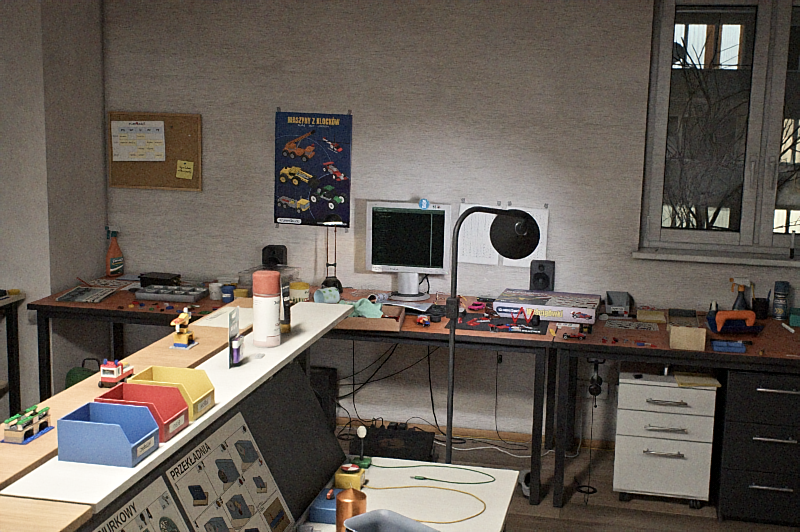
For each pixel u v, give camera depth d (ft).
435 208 17.348
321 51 17.996
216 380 7.535
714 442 16.412
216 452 7.976
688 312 16.668
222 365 7.923
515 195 17.705
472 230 17.901
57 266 17.714
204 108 18.582
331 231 18.460
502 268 17.944
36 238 17.450
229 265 18.948
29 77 17.025
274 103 18.308
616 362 17.799
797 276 16.989
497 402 18.331
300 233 18.582
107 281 18.521
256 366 7.917
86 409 6.185
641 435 15.374
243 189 18.670
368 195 18.223
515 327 15.656
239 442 8.359
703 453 15.231
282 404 9.352
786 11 16.724
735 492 14.962
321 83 18.083
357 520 7.736
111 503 7.129
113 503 7.180
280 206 18.569
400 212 17.479
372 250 17.671
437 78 17.666
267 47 18.178
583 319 16.116
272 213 18.629
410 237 17.516
